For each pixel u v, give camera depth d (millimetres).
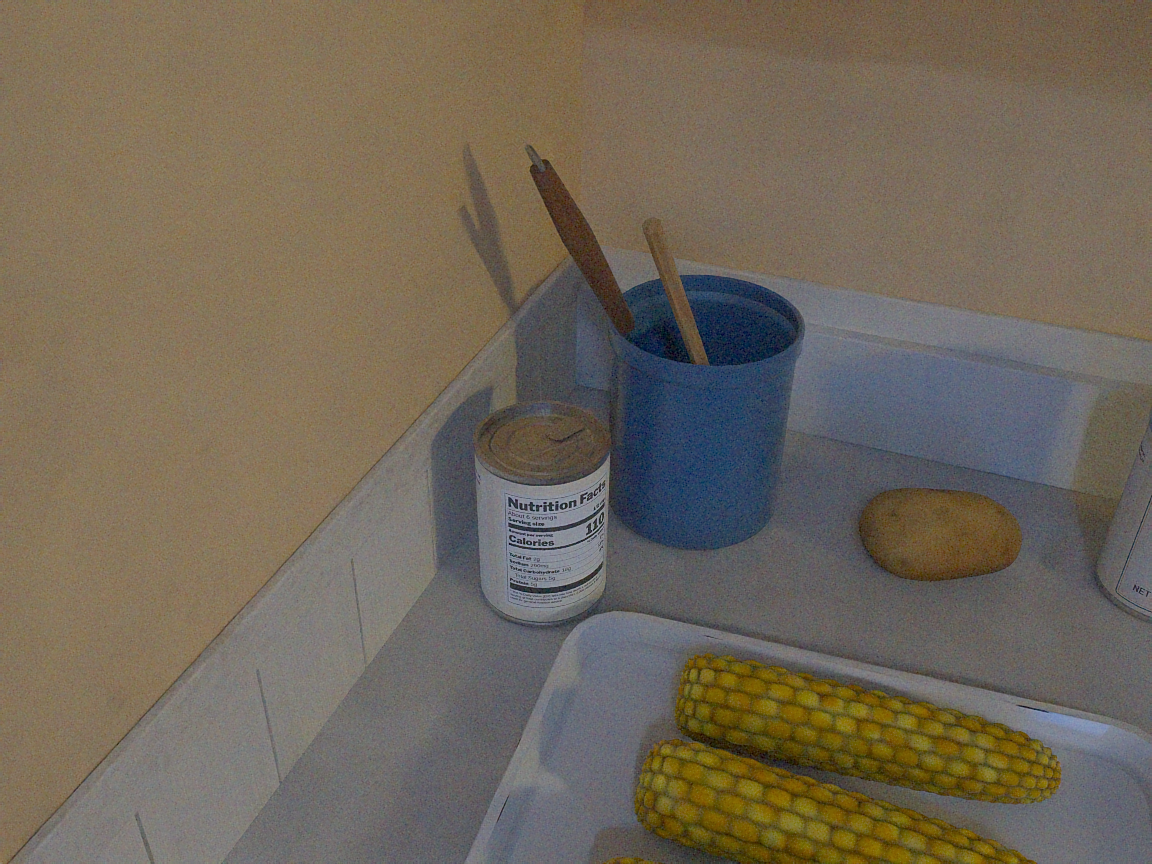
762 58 761
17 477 388
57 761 439
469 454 751
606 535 700
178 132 427
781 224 818
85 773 456
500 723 637
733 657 616
